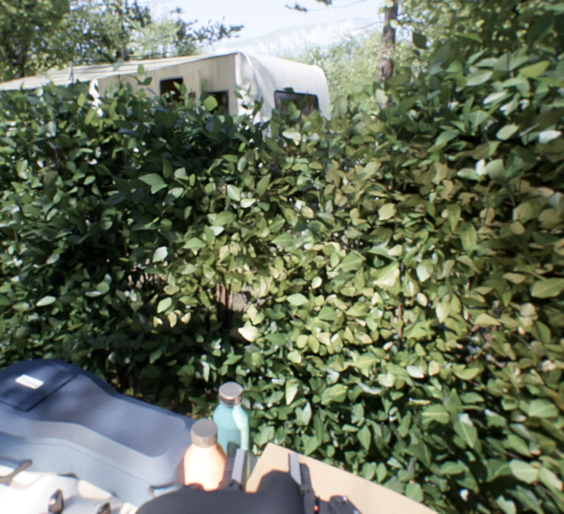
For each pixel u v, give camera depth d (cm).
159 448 75.4
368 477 103.8
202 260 114.5
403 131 93.1
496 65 84.3
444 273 83.4
